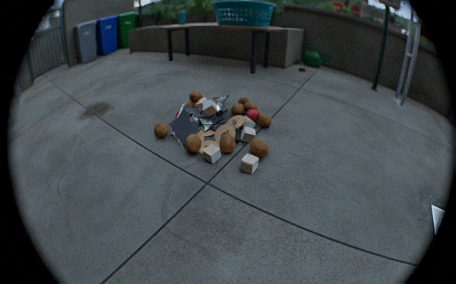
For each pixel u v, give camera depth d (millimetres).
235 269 453
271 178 737
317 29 2140
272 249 502
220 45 2289
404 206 563
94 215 547
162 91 1436
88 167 739
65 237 443
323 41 2183
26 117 1206
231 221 584
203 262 467
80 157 790
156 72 1887
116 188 662
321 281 401
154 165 779
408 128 1104
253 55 1702
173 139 930
